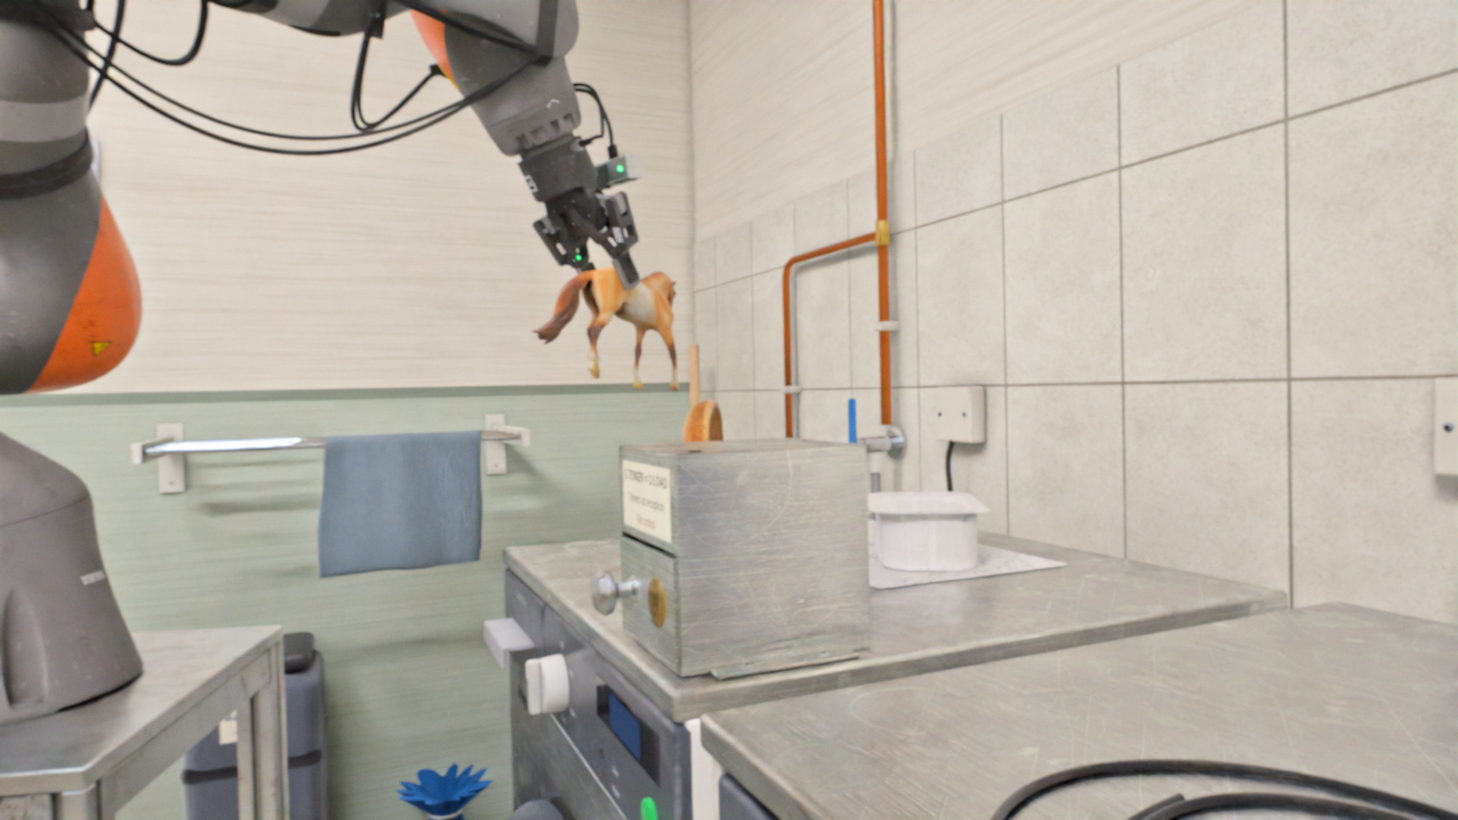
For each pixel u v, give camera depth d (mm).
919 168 1408
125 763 719
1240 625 707
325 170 1947
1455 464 723
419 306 2026
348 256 1966
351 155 1967
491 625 1066
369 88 1981
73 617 815
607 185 1031
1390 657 618
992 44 1260
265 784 1032
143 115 1812
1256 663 612
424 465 1697
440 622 2050
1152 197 1015
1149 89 1014
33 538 797
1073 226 1123
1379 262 799
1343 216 826
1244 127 912
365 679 1987
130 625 1810
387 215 1998
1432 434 764
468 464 1721
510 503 2111
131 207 1805
